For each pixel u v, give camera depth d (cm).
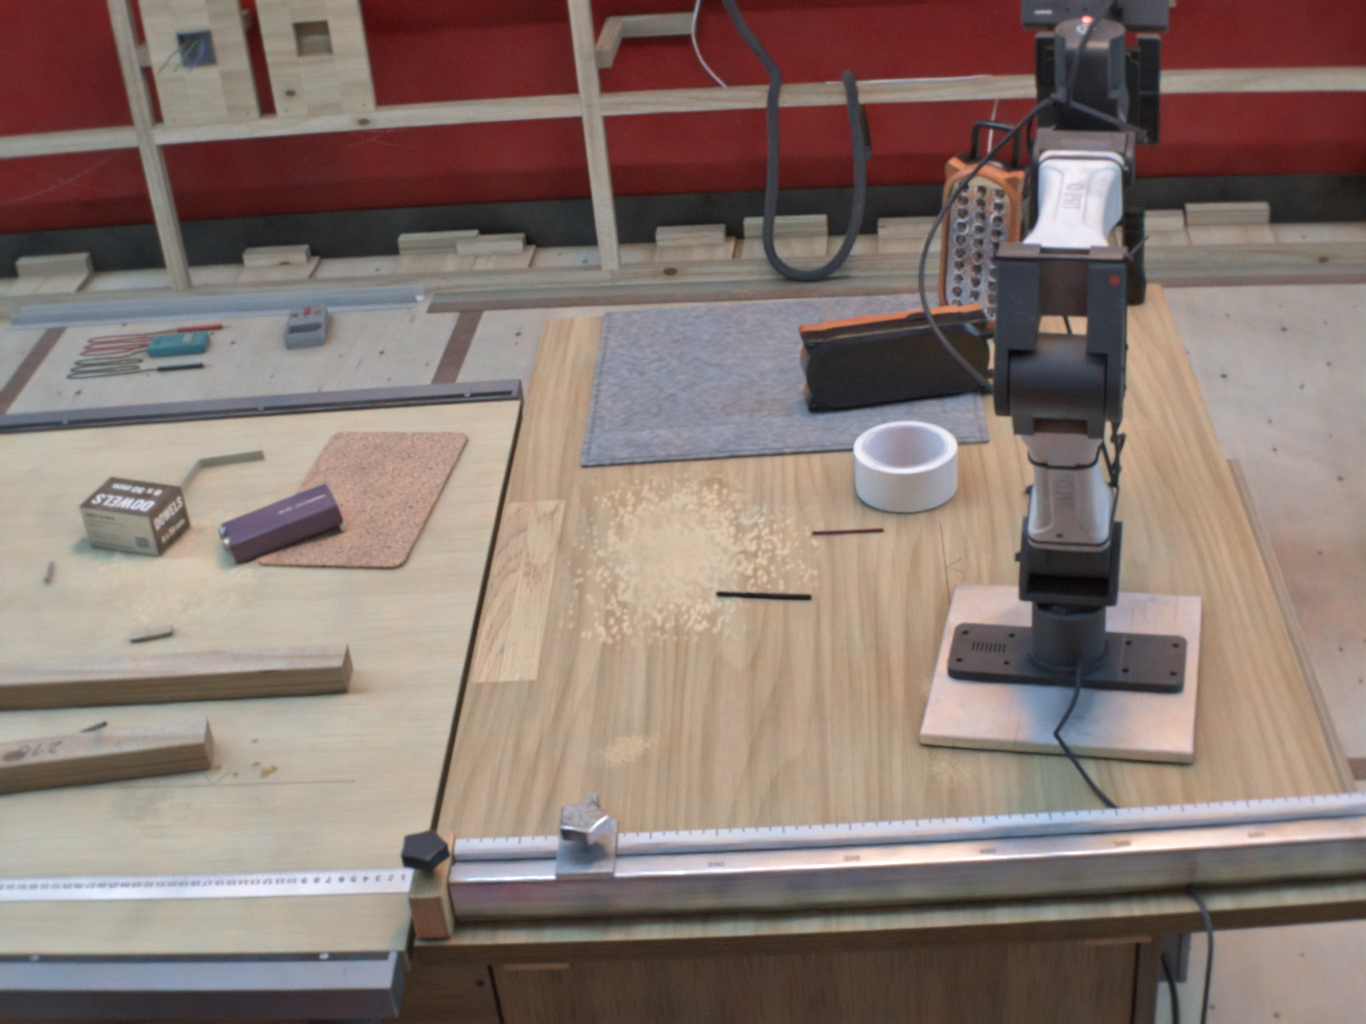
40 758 169.4
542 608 187.2
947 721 165.7
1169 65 392.3
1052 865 146.9
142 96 395.3
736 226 421.0
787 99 383.4
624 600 187.2
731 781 163.8
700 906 150.5
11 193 433.0
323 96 392.0
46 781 170.2
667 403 217.2
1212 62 390.9
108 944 153.2
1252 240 398.6
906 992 161.9
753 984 162.0
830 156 410.8
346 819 164.0
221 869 159.9
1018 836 149.8
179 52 389.4
